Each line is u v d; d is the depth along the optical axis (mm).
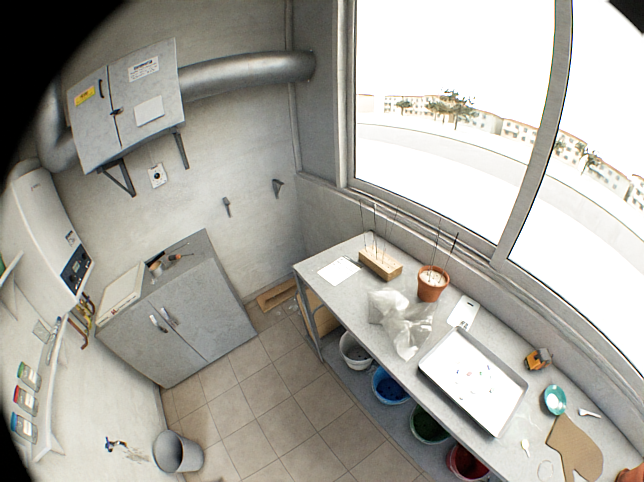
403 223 887
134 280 795
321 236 1544
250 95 846
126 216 736
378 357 582
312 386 1340
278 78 707
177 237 1079
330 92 789
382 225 967
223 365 1387
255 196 1328
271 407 1221
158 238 977
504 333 630
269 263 1758
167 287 840
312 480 935
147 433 748
